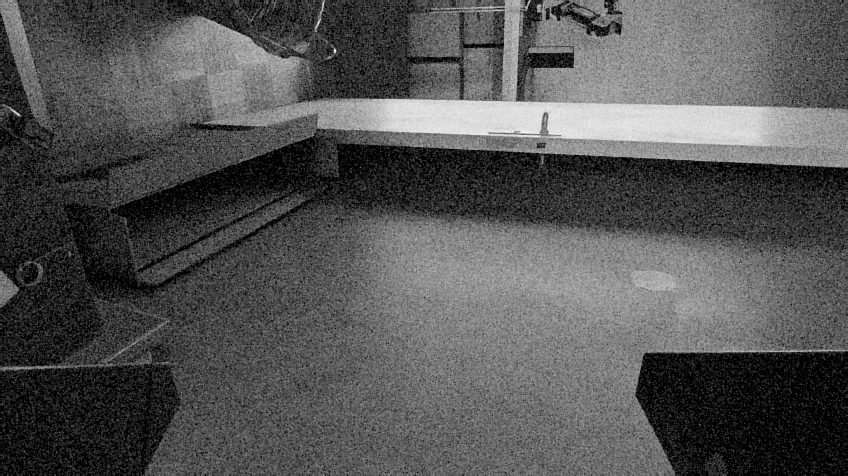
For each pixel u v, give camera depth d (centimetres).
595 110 189.5
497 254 107.2
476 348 75.5
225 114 183.6
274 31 169.5
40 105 86.2
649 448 57.0
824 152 121.5
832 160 121.5
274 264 104.3
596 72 352.9
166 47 156.2
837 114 172.6
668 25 330.2
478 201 140.8
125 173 91.6
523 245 111.5
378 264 103.5
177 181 104.9
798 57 316.6
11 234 43.0
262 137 128.4
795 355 6.4
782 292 89.9
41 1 120.7
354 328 81.2
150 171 97.1
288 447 58.0
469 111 191.1
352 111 195.2
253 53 194.8
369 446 57.9
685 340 76.6
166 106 158.4
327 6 242.0
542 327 80.6
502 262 103.4
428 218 128.6
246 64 191.6
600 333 78.7
